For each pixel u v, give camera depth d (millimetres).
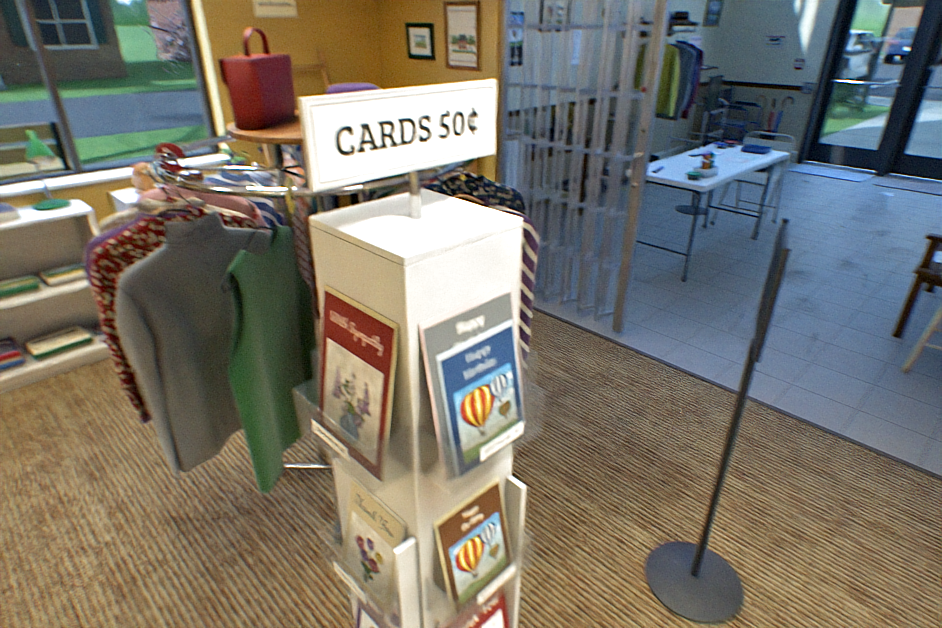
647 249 4763
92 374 3076
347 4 3840
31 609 1857
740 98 7859
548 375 3080
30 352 3064
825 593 1917
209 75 3454
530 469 2439
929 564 2020
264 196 1387
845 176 6962
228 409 1788
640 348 3335
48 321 3199
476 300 603
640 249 4763
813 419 2749
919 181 6784
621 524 2176
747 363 1556
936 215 5611
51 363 3019
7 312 3052
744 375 1573
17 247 2989
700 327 3564
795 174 7071
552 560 2030
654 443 2590
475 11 3378
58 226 3086
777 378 3061
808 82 7227
